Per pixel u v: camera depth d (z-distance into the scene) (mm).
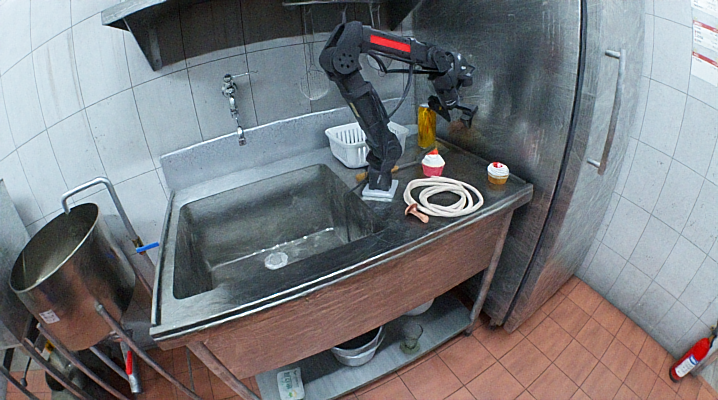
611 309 1105
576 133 586
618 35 463
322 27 864
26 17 249
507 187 760
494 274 1033
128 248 850
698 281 602
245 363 580
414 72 675
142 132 727
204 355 492
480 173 838
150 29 587
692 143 587
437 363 1080
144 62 631
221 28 711
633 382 703
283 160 1001
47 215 592
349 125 1011
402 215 679
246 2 704
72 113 546
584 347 975
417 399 943
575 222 781
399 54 598
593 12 405
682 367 539
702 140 532
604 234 1150
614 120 495
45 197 568
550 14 510
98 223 550
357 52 535
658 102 700
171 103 742
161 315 429
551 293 1102
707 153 519
